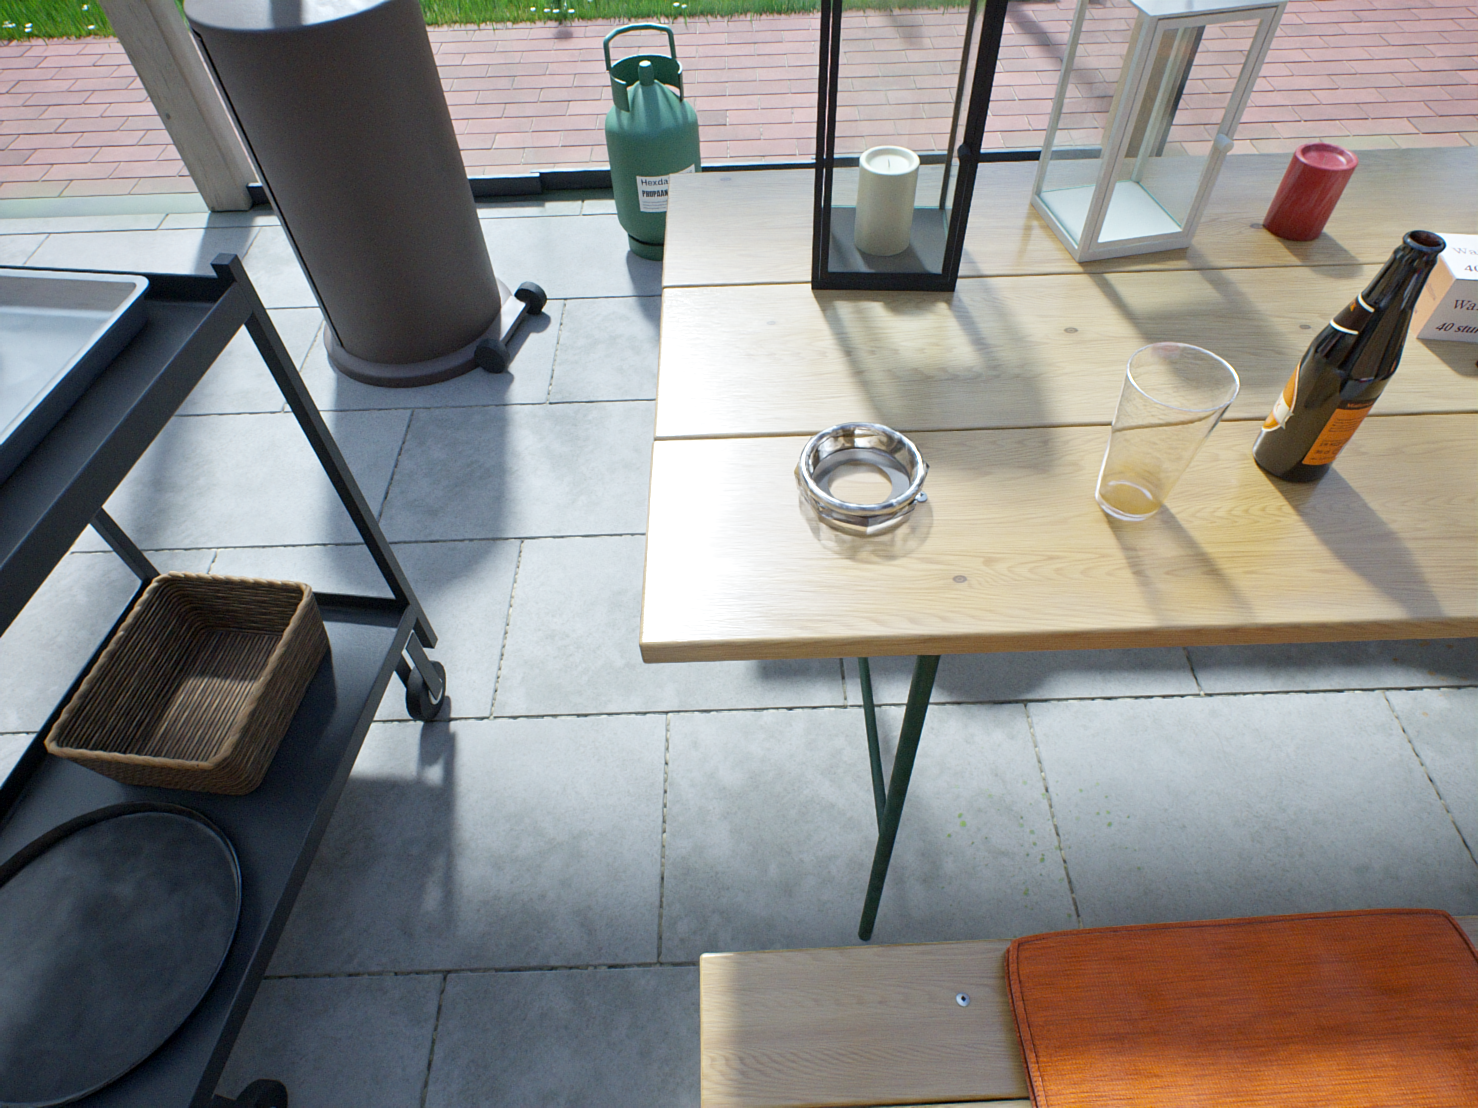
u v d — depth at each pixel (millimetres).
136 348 904
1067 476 755
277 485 1855
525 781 1422
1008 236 989
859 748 1445
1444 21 3200
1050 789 1393
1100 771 1410
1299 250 959
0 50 3338
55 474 790
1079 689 1504
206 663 1322
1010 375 839
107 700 1201
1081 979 750
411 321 1950
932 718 1477
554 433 1936
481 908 1298
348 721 1263
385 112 1647
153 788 1205
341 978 1241
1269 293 911
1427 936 766
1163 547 703
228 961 1062
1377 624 657
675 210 1040
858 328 890
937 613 668
